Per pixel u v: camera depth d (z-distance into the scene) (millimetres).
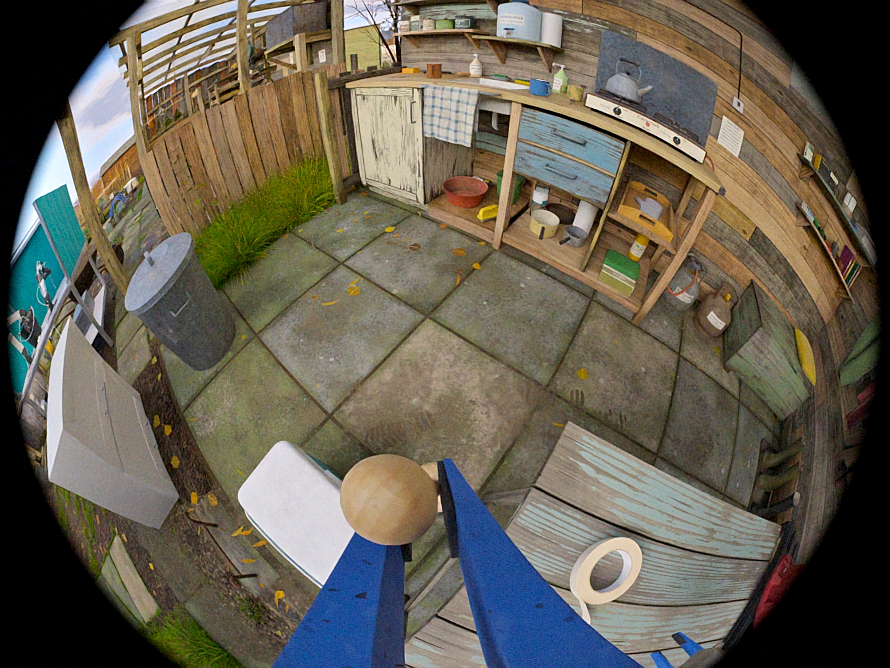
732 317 1180
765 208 699
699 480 796
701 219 768
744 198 803
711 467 815
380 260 1552
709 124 713
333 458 937
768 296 925
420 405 1076
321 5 1153
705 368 1147
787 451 510
